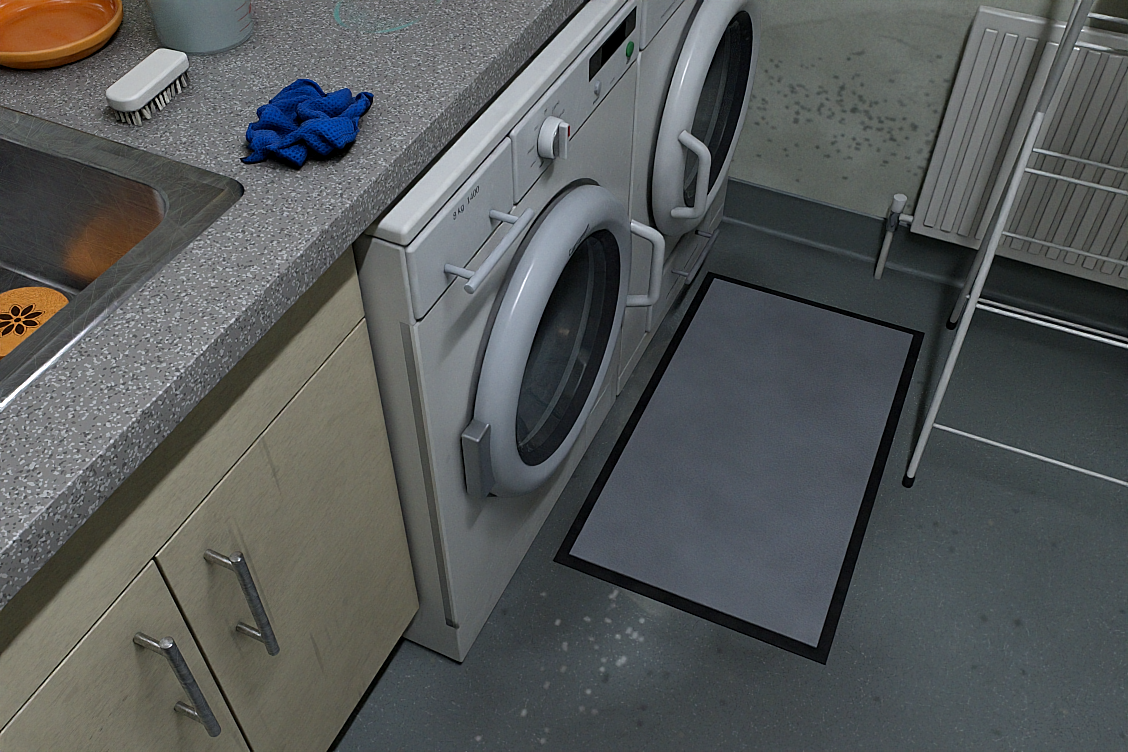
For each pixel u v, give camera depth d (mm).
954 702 1557
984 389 1996
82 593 804
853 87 2017
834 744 1512
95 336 791
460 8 1148
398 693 1564
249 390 926
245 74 1052
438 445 1220
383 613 1375
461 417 1258
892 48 1932
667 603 1668
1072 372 2028
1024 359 2052
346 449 1132
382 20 1129
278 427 990
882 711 1547
